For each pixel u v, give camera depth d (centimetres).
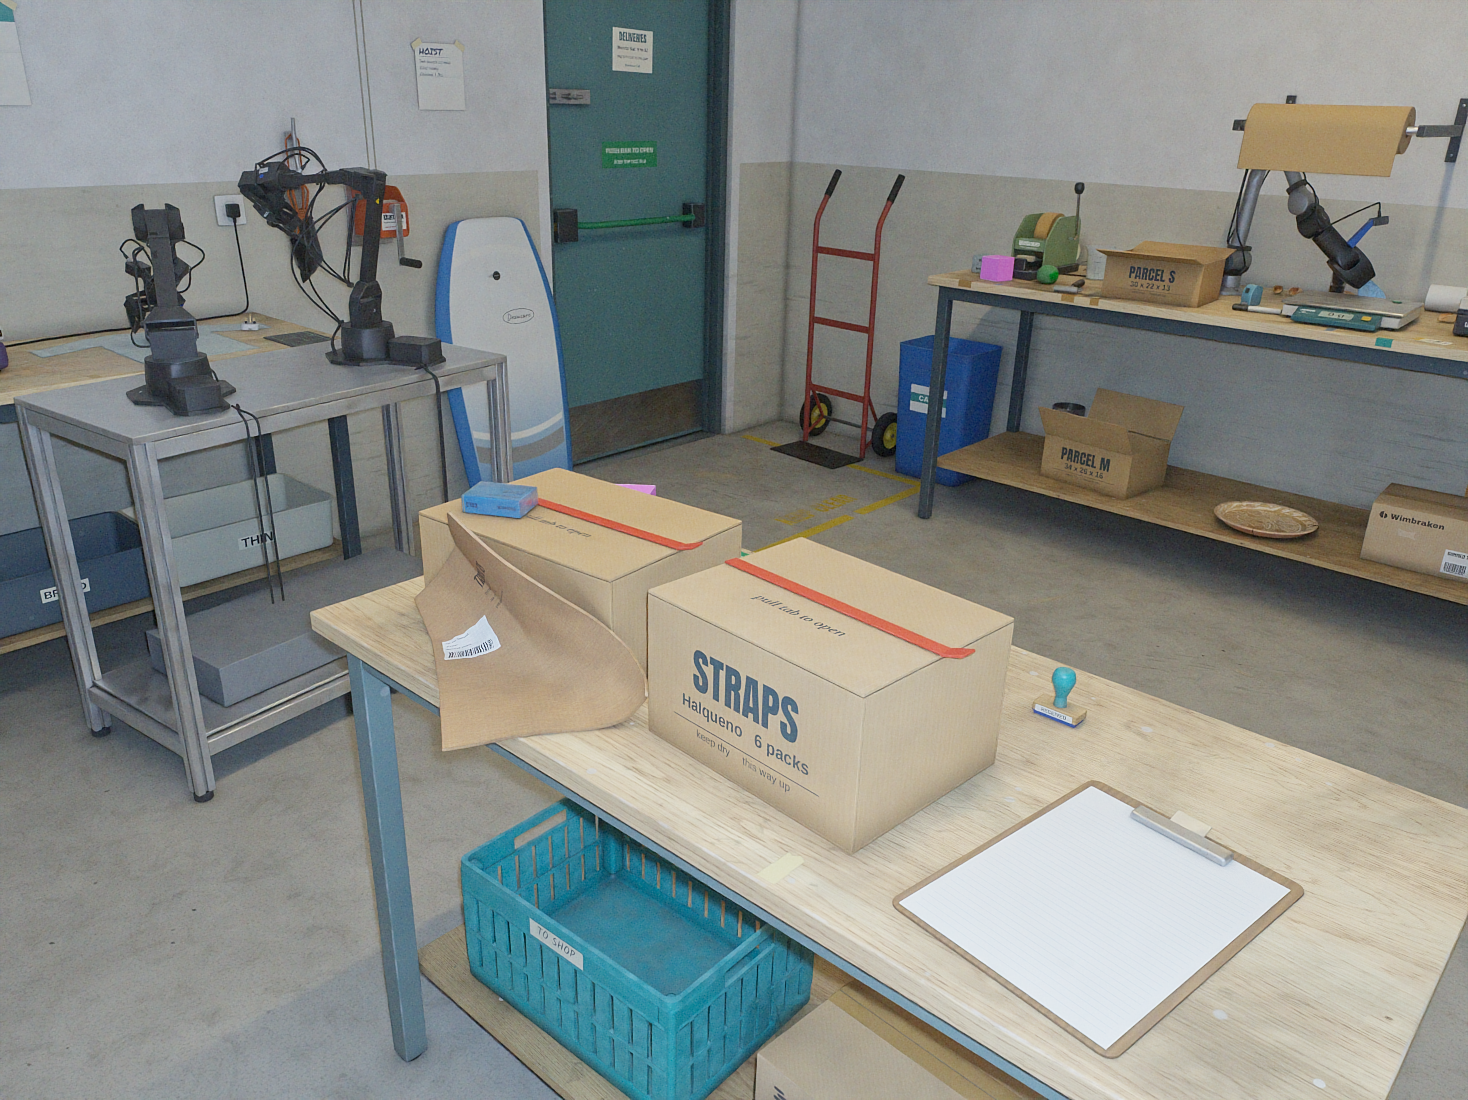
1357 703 298.5
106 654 307.5
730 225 486.2
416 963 175.5
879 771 104.6
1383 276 359.0
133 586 291.0
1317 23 352.7
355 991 195.0
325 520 326.9
